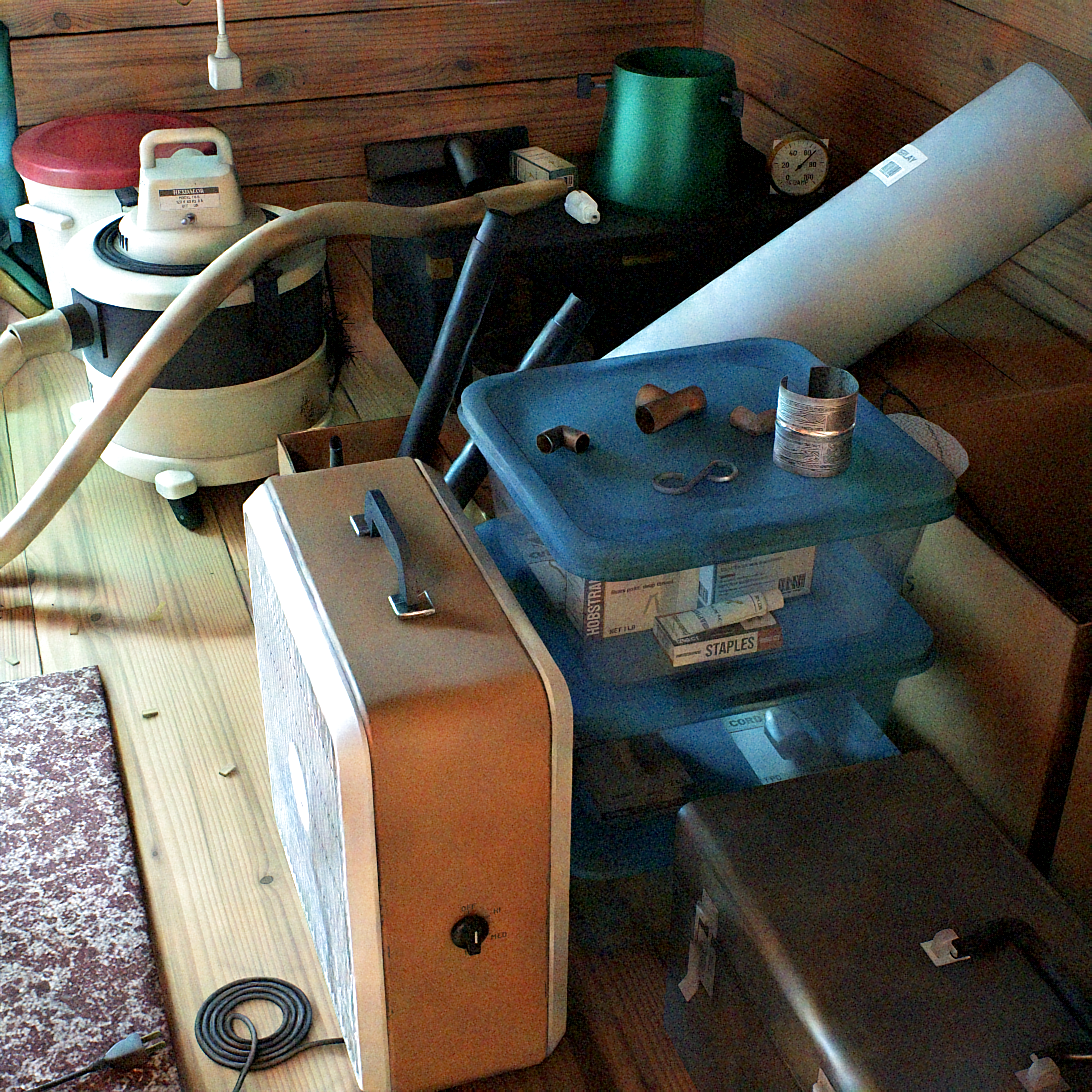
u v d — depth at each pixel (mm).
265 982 1369
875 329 1814
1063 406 1590
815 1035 1038
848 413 1237
